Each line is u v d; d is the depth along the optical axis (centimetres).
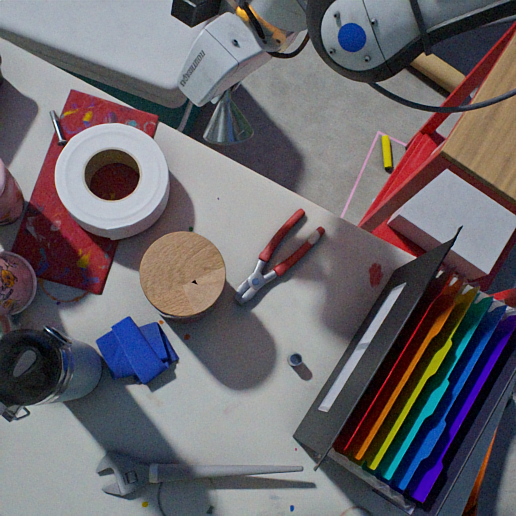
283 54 68.1
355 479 85.9
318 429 74.0
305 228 91.9
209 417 85.4
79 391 73.5
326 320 89.6
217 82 60.8
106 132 85.5
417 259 82.0
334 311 90.0
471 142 99.5
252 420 85.9
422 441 69.7
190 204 90.7
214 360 86.9
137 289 87.6
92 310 86.4
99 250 87.7
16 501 80.8
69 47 131.3
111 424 83.8
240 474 81.4
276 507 84.1
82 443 83.0
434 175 106.9
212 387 86.2
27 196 88.3
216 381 86.4
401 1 45.6
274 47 64.8
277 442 85.7
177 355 86.3
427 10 45.5
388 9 46.0
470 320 73.5
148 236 89.1
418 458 67.8
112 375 83.9
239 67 60.7
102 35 132.6
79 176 83.6
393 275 90.6
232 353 87.3
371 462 68.5
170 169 91.3
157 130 92.2
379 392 75.1
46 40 131.2
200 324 87.6
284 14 59.1
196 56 60.4
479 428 67.6
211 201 91.1
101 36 132.6
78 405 83.8
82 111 91.3
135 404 84.6
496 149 99.8
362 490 85.7
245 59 60.4
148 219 85.1
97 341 83.7
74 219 86.3
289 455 85.6
